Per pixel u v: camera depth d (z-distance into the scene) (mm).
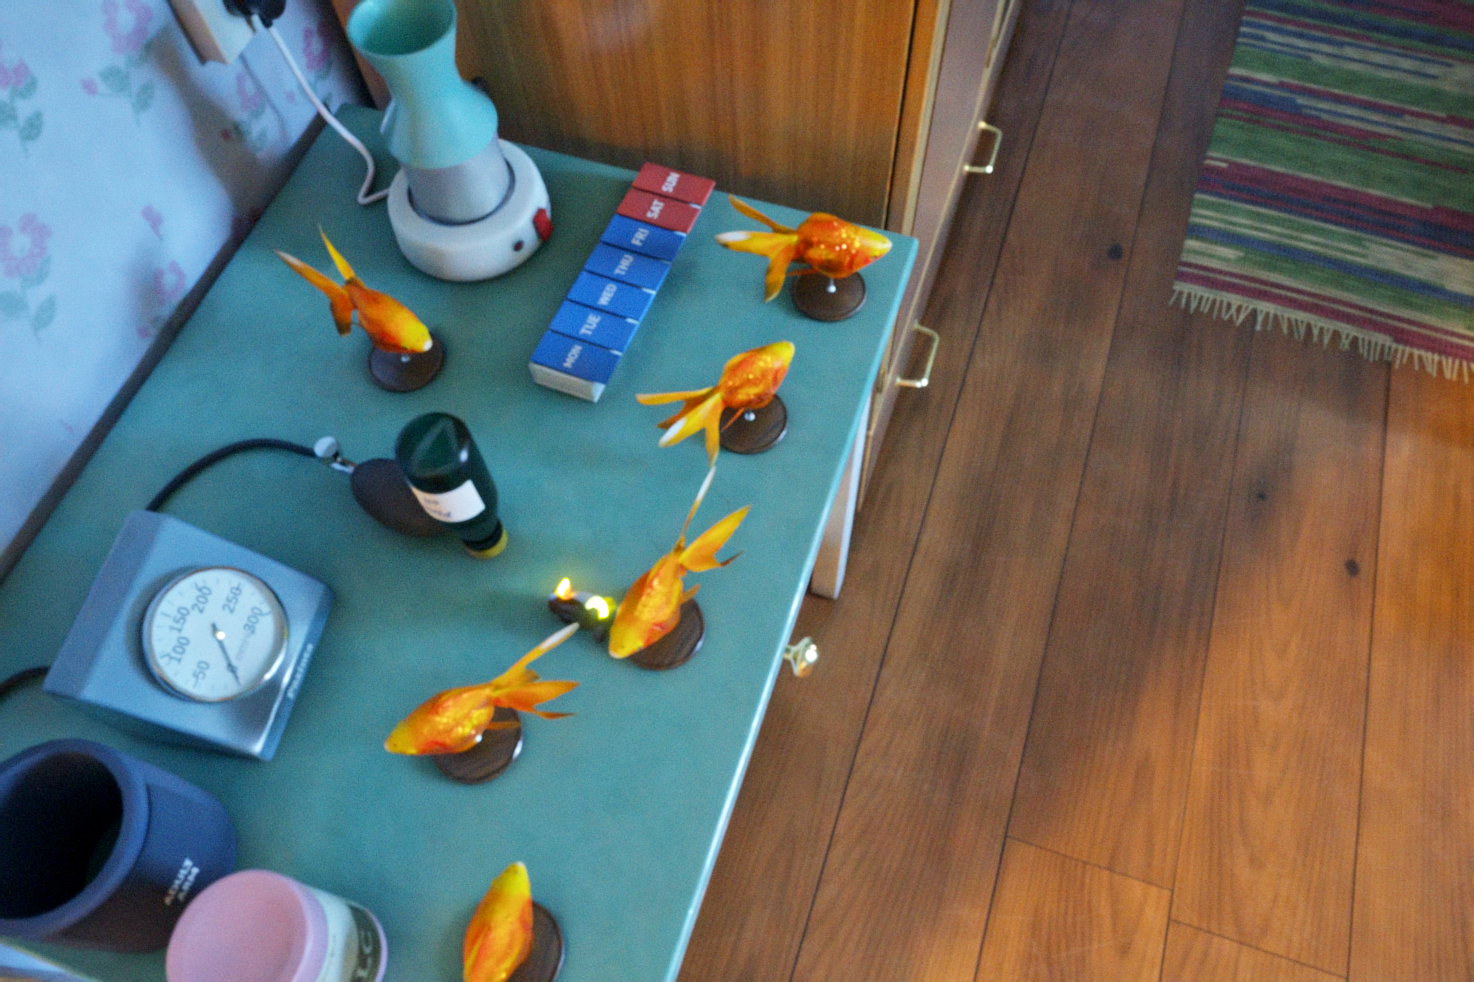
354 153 1002
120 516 828
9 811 629
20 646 779
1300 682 1504
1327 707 1487
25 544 841
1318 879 1382
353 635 777
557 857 700
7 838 632
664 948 673
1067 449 1689
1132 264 1858
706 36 875
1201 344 1776
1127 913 1369
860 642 1549
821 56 854
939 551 1613
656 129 987
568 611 752
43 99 749
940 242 1583
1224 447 1684
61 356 825
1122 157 1975
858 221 1005
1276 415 1708
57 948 682
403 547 809
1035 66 2093
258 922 565
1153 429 1702
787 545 801
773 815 1438
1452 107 2007
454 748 683
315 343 900
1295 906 1368
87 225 814
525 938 623
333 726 745
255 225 964
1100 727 1482
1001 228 1904
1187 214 1907
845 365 876
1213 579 1580
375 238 952
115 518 827
